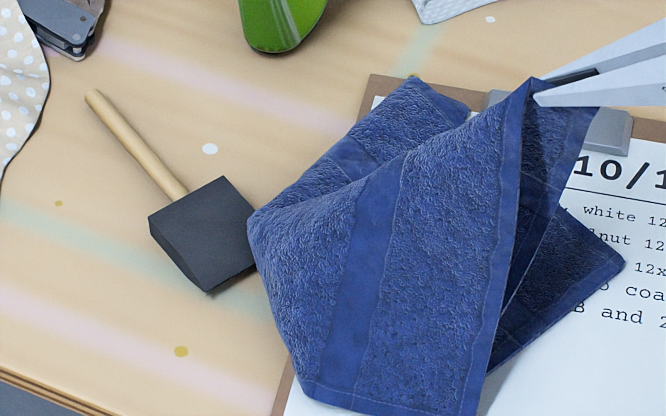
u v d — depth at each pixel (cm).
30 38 104.9
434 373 88.3
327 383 88.7
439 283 87.7
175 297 94.1
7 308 93.8
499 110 83.2
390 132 98.7
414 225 87.2
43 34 105.1
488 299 87.0
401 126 99.1
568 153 85.1
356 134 98.3
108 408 89.9
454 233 86.5
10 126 101.2
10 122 101.2
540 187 87.4
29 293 94.4
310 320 89.3
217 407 89.8
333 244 88.7
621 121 100.1
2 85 101.8
